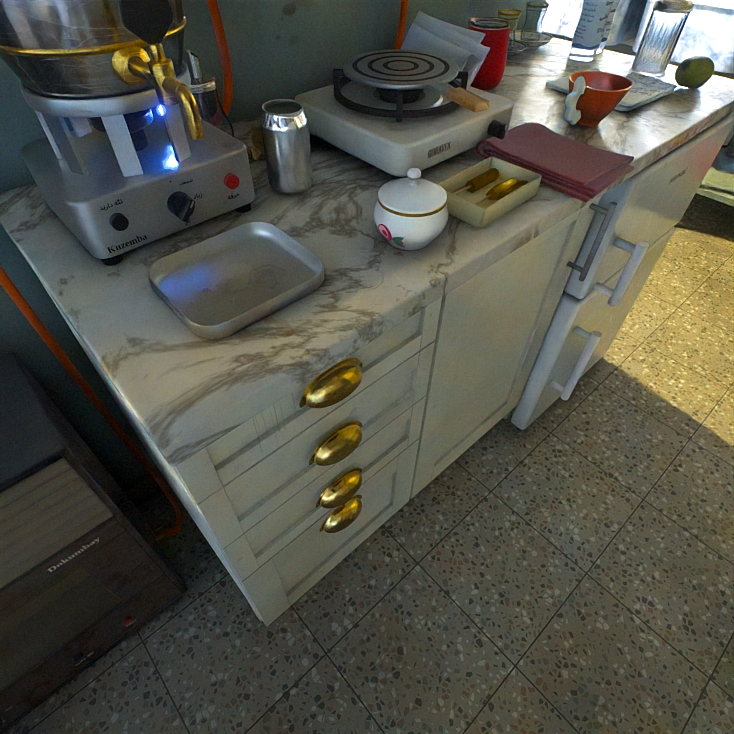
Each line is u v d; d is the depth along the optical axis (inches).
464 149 30.15
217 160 23.18
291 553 32.87
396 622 43.64
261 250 23.68
